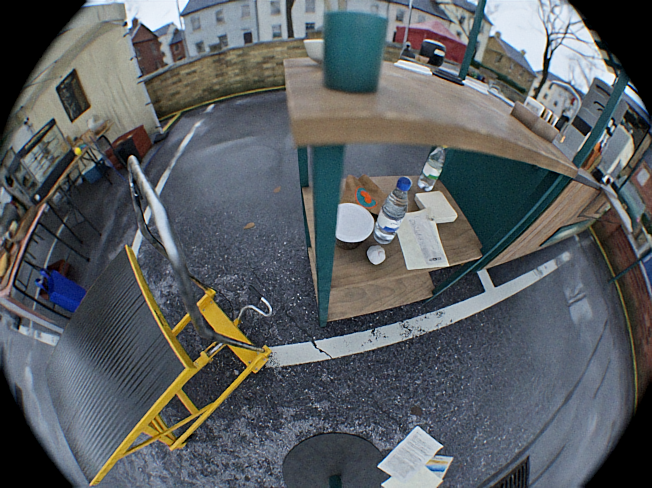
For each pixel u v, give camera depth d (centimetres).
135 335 30.3
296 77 20.4
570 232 91.5
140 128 167.7
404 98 16.8
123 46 73.2
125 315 32.1
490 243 53.6
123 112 150.9
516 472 36.6
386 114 13.6
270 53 236.2
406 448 62.4
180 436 53.9
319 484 51.3
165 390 25.6
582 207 55.4
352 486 50.8
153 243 48.7
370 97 15.8
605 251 126.9
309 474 54.5
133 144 155.7
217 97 280.4
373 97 15.9
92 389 19.6
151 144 201.4
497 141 16.0
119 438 15.7
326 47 13.0
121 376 24.4
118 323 30.7
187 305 25.7
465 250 58.8
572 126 39.9
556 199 42.0
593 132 17.9
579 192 40.1
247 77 265.4
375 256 52.3
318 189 22.1
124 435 16.7
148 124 189.8
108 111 133.4
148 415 22.0
